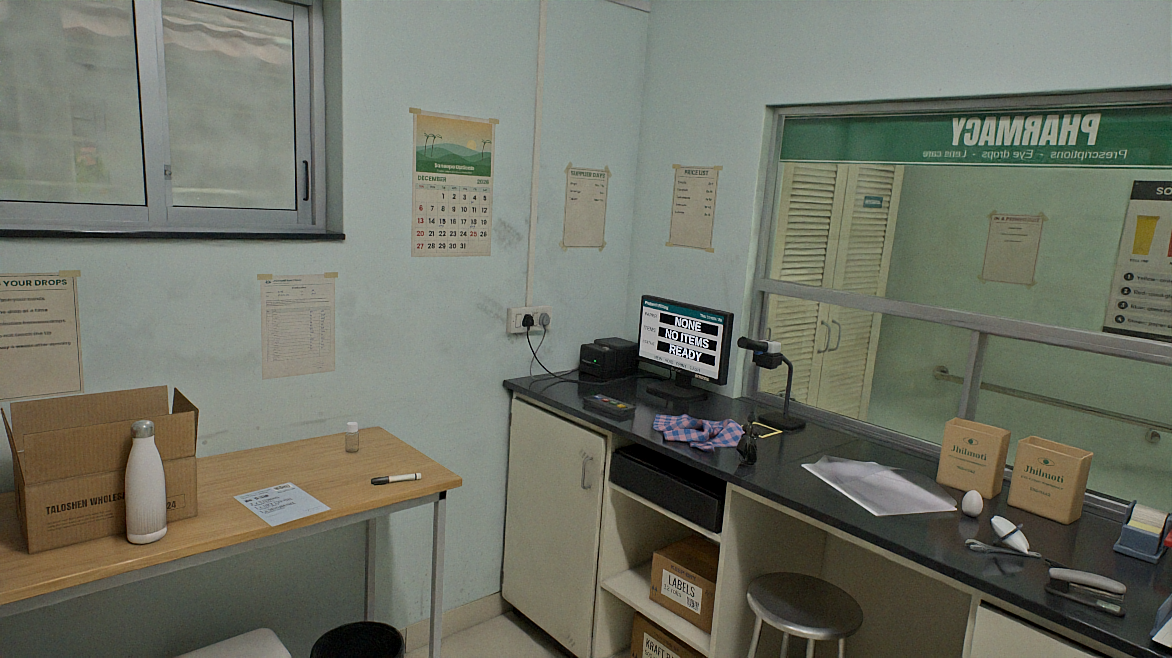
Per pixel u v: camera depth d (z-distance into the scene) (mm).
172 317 1955
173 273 1937
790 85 2396
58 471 1521
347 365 2295
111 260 1845
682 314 2619
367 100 2180
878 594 2276
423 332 2447
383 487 1926
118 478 1594
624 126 2853
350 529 2412
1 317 1731
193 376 2015
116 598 2002
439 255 2431
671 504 2151
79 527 1566
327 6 2153
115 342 1883
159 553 1552
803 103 2368
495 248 2570
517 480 2708
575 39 2625
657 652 2373
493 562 2839
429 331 2461
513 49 2469
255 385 2126
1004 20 1927
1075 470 1760
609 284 2961
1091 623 1369
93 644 1989
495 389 2687
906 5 2106
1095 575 1428
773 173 2534
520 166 2574
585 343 2936
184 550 1582
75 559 1512
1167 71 1697
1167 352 1771
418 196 2343
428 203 2370
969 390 2114
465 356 2574
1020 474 1851
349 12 2102
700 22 2645
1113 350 1847
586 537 2436
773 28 2427
